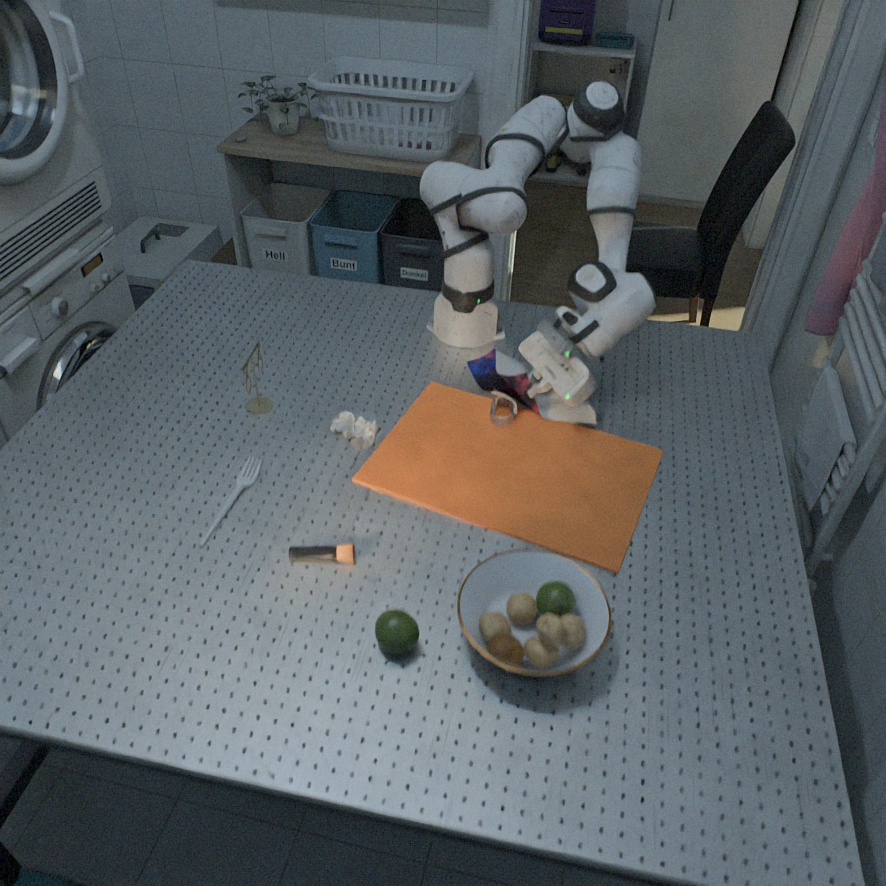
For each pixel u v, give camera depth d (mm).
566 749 1070
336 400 1636
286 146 2637
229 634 1189
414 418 1591
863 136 2440
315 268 2965
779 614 1242
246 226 2823
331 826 1778
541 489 1441
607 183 1624
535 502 1415
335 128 2683
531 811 997
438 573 1289
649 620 1227
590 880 1704
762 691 1136
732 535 1370
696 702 1120
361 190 3005
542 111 1646
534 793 1014
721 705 1117
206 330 1827
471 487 1441
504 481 1455
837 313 2259
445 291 1744
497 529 1362
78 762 1877
